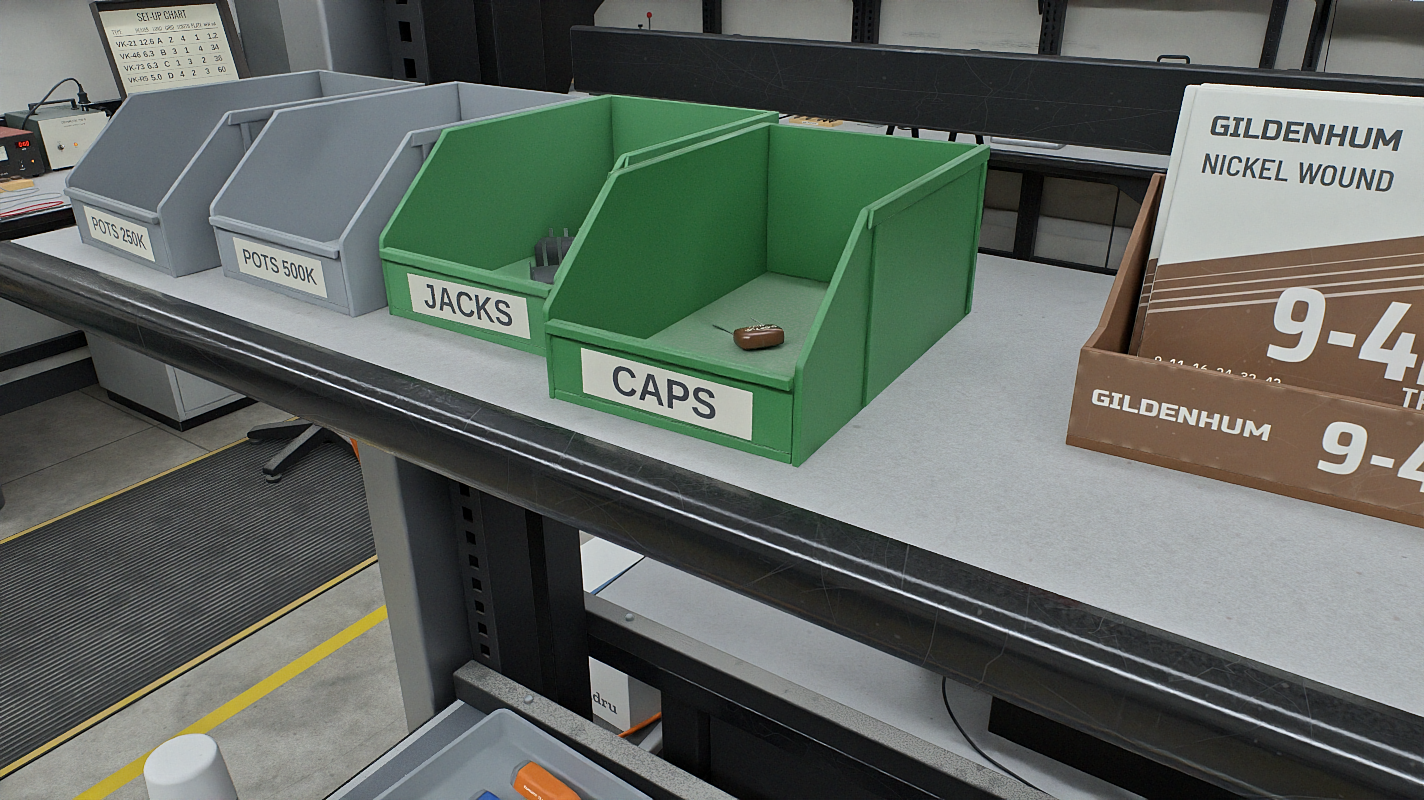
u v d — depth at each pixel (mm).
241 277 506
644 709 1478
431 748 930
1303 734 227
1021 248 4130
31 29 3169
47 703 2116
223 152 515
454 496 915
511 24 790
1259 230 347
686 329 433
